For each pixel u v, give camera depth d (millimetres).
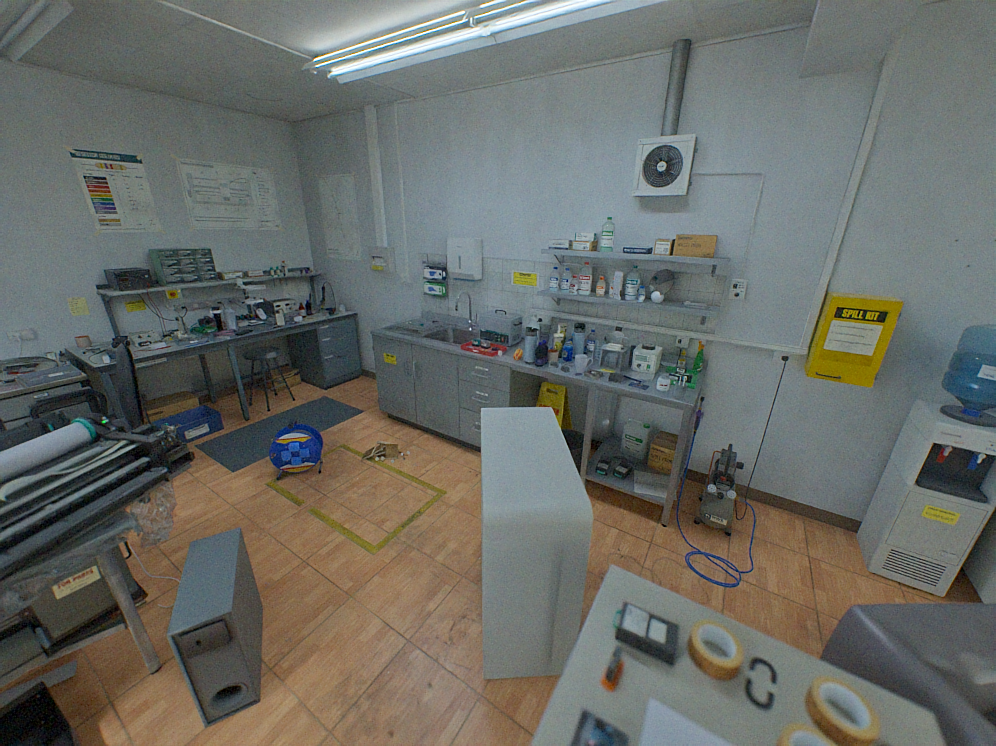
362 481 2793
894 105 1826
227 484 2732
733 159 2207
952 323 1930
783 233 2182
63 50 2399
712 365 2578
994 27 1616
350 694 1535
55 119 2759
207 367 3798
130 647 1685
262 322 3786
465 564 2132
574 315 2969
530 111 2736
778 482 2568
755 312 2363
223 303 3856
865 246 2018
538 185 2859
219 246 3765
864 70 1844
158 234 3363
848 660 1146
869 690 872
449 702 1516
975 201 1778
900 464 2023
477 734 1423
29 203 2737
